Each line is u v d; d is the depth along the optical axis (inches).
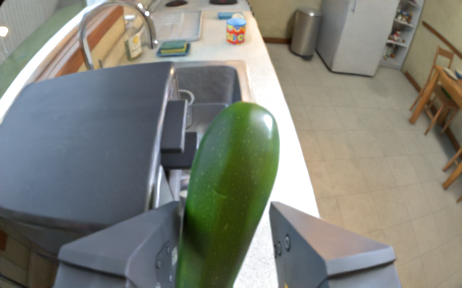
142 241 2.91
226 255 5.12
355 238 2.93
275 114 27.88
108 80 9.40
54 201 5.68
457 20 58.92
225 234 5.04
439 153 73.75
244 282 16.33
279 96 30.04
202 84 36.04
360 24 80.23
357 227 55.78
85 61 20.74
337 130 77.68
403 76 109.38
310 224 3.80
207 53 36.27
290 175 22.69
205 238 5.07
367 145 74.12
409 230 54.09
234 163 5.01
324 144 73.41
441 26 71.48
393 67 113.41
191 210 5.28
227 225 5.04
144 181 6.41
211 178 5.08
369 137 76.56
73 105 8.36
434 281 42.35
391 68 113.07
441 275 42.98
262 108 5.68
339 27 85.42
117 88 9.02
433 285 41.60
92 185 6.18
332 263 2.34
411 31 94.75
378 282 2.13
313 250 2.76
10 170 6.11
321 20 100.72
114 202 5.92
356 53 91.32
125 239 2.90
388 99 92.55
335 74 100.39
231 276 5.32
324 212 58.74
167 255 4.08
